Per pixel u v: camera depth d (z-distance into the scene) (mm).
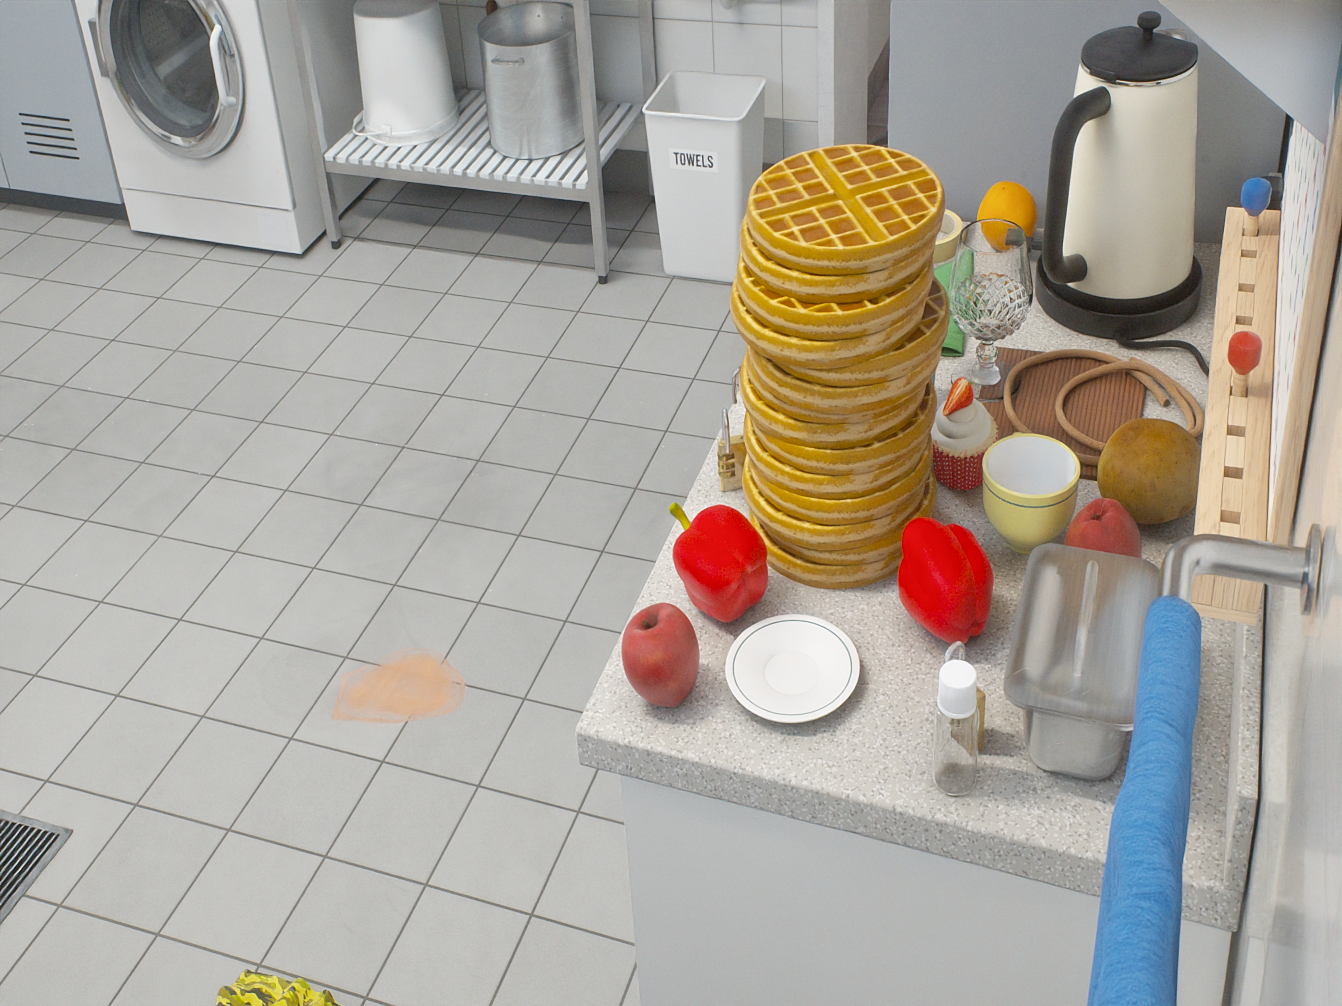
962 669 1119
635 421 3402
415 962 2327
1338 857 619
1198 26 932
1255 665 1117
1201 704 1200
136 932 2425
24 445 3540
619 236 4087
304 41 3916
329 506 3255
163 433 3531
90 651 2959
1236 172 1720
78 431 3567
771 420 1303
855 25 4070
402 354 3713
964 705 1112
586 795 2555
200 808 2615
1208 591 1034
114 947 2407
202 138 4013
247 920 2421
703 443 3313
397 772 2636
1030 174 1805
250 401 3606
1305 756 779
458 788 2594
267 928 2405
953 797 1148
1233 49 930
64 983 2364
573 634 2870
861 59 4183
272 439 3473
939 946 1194
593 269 3959
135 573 3135
